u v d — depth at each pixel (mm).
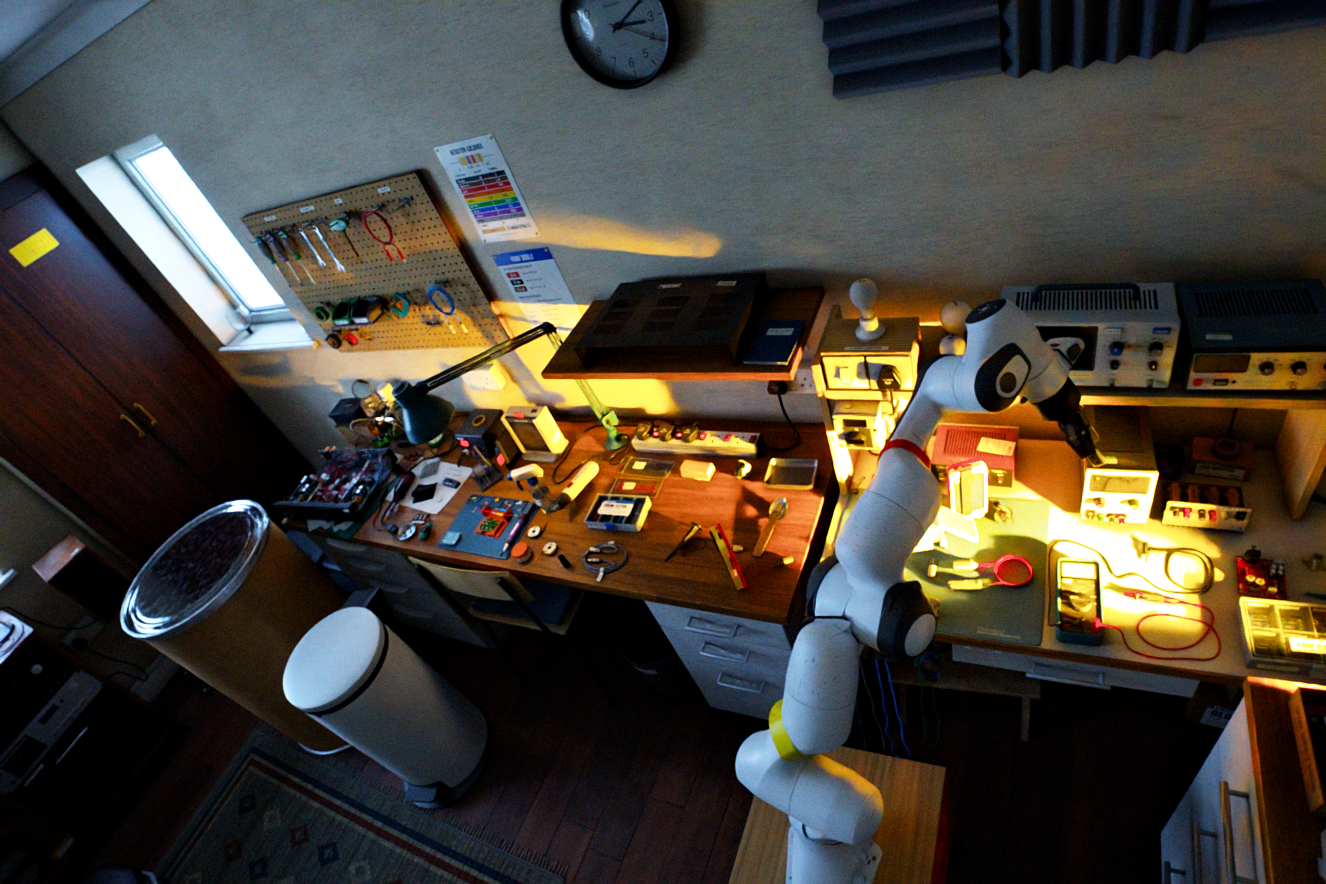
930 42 1138
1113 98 1114
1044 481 1579
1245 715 1021
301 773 2581
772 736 1064
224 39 1756
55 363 2636
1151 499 1353
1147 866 1546
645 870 1944
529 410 2187
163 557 2342
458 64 1561
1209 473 1429
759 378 1493
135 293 2887
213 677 2220
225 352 3042
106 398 2808
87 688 2566
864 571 978
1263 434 1444
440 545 2137
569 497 2026
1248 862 938
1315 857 825
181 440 3095
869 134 1332
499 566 1989
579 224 1784
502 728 2454
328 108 1804
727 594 1662
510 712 2493
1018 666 1403
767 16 1241
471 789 2314
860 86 1233
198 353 3144
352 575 2683
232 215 2322
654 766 2169
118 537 2869
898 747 1960
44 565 2615
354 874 2208
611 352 1734
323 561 2875
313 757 2626
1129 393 1232
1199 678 1183
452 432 2575
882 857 1262
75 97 2173
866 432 1494
